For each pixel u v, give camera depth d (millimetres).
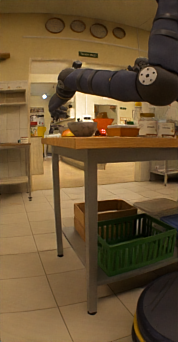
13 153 3359
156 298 736
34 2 2641
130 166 6341
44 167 6346
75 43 3372
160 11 360
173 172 3834
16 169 3415
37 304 1030
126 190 3574
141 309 684
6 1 2441
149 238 1020
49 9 2947
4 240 1798
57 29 3211
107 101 8333
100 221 1241
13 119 3269
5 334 767
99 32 3472
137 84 412
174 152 964
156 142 855
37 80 7290
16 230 2027
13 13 2872
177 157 975
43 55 3234
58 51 3304
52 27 3174
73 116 8161
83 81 534
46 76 7372
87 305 975
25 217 2388
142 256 1131
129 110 8717
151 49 379
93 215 865
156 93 388
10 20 2889
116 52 3654
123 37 3583
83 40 3394
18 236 1899
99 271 1021
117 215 1383
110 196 3237
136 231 1483
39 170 5140
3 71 3063
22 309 974
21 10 2842
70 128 937
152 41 379
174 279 846
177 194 3237
